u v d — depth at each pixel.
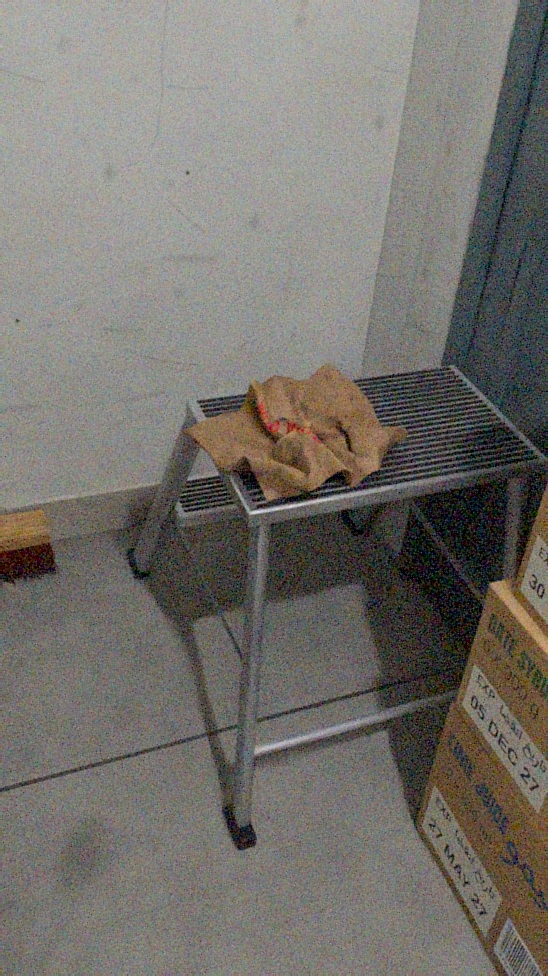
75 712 1.381
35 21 1.189
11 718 1.362
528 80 1.181
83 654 1.472
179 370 1.582
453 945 1.152
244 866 1.212
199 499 1.416
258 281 1.540
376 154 1.488
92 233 1.384
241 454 1.093
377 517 1.766
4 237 1.338
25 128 1.262
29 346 1.452
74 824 1.236
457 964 1.133
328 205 1.508
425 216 1.446
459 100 1.316
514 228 1.258
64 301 1.430
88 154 1.315
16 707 1.379
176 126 1.339
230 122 1.366
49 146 1.288
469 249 1.342
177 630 1.531
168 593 1.598
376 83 1.417
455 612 1.564
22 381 1.482
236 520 1.773
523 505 1.202
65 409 1.542
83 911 1.143
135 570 1.596
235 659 1.492
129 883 1.178
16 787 1.272
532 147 1.198
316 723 1.407
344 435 1.114
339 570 1.686
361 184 1.509
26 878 1.169
